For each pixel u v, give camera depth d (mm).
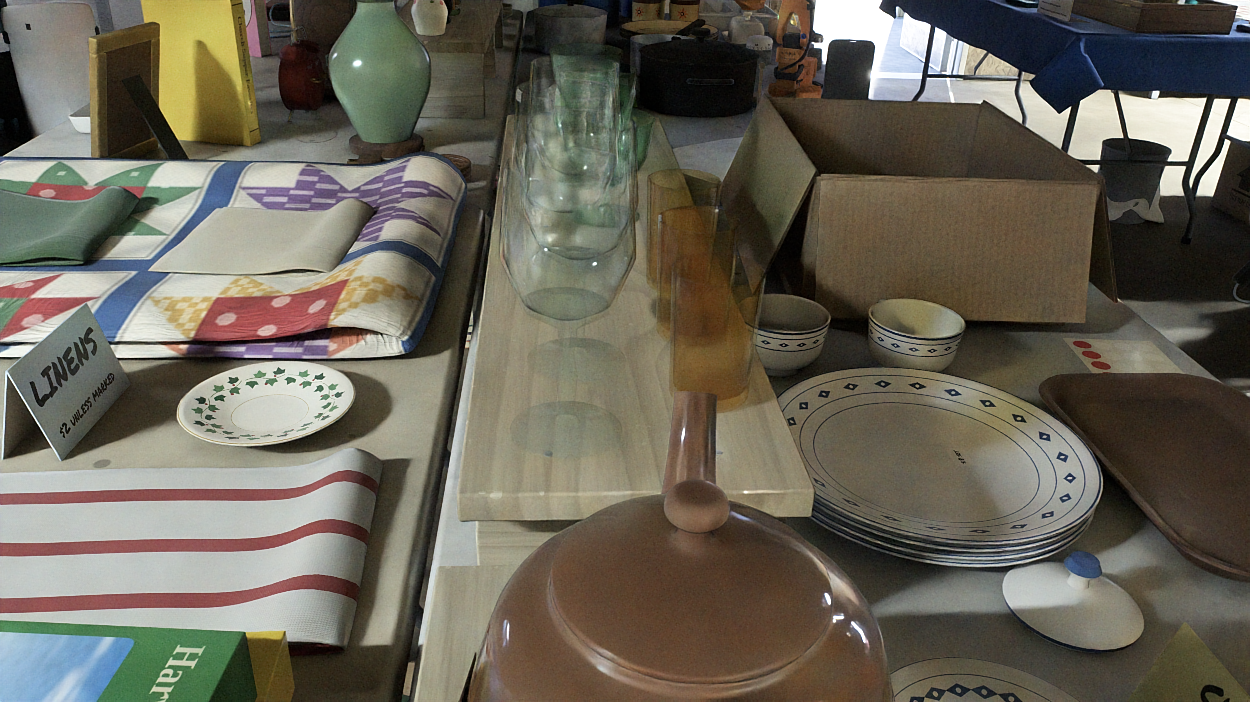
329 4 1955
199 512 739
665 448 590
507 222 931
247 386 898
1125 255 3439
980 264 1037
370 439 849
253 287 1026
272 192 1274
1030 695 575
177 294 1006
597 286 803
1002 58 3504
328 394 888
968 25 3791
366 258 1052
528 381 658
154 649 488
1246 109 5601
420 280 1044
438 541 732
